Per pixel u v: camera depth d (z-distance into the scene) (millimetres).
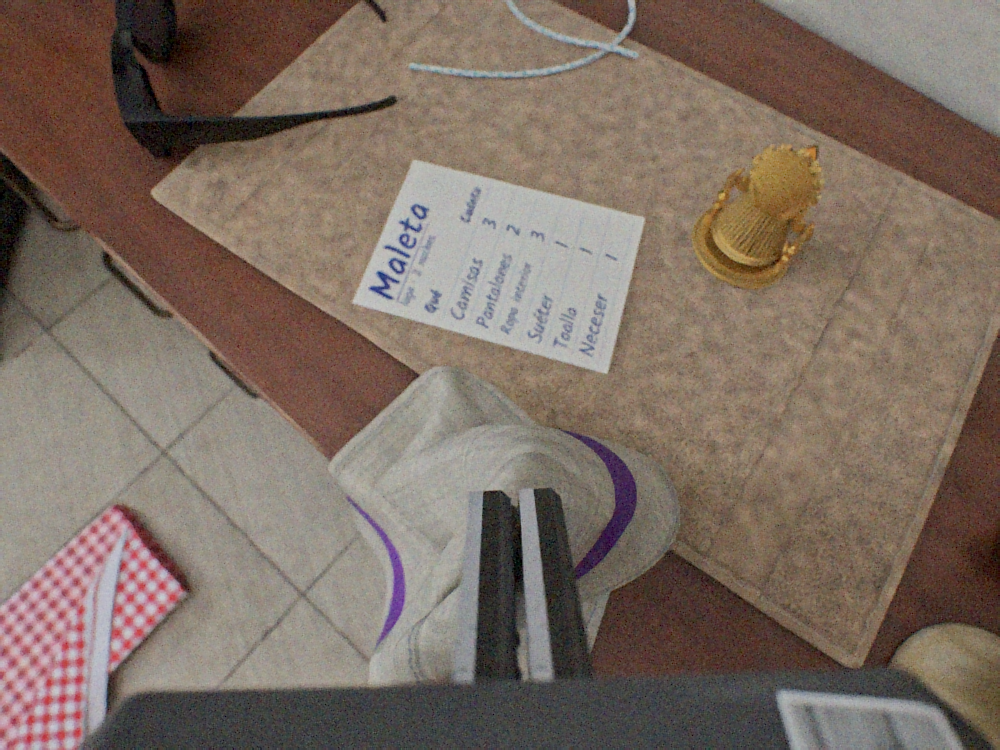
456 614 143
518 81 402
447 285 345
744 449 313
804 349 334
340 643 1056
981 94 405
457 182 370
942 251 359
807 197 286
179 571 1090
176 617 1067
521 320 337
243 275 352
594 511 172
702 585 294
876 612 286
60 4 431
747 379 327
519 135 386
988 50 384
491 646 88
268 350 336
